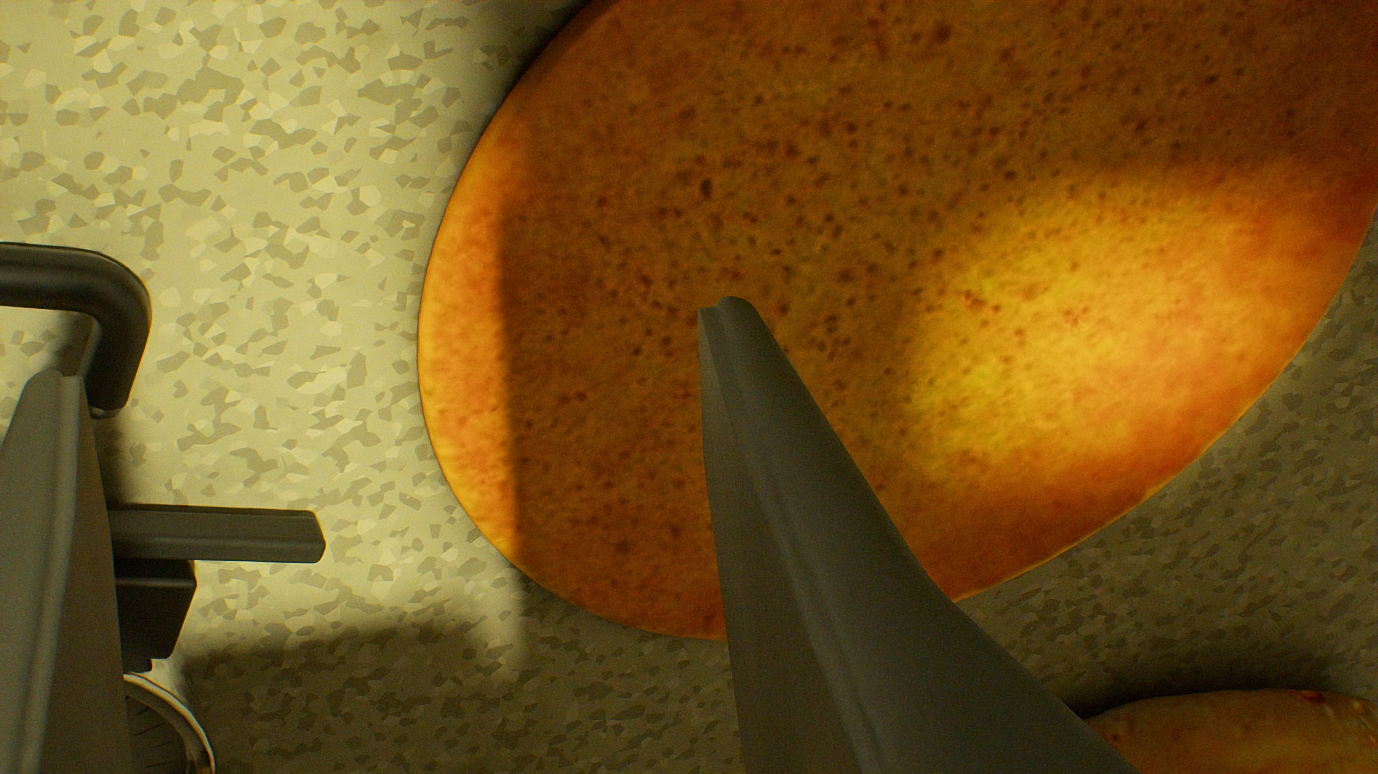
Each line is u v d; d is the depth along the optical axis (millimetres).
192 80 291
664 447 345
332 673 356
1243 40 333
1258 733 407
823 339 342
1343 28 337
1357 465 399
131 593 318
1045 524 379
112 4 282
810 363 344
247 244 308
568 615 364
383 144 305
